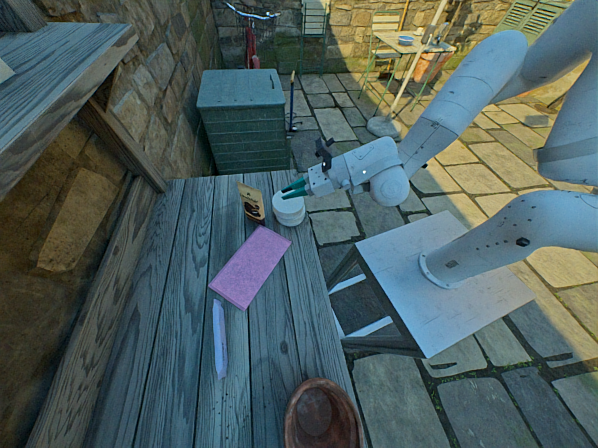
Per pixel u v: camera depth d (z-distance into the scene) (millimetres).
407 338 479
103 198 494
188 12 1457
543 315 1299
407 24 3032
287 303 490
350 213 1715
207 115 1151
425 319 475
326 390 365
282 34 2886
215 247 568
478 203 1833
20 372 306
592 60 276
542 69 331
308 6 2644
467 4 2955
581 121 281
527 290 524
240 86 1253
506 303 503
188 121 1195
